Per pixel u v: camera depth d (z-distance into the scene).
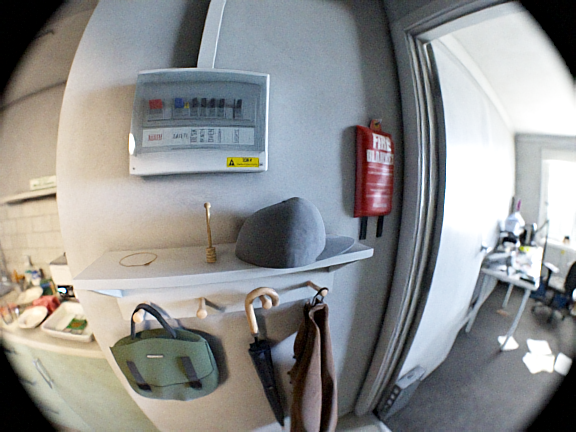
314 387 0.484
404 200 0.677
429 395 0.888
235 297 0.493
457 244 0.742
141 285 0.266
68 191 0.298
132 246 0.390
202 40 0.339
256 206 0.496
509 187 1.697
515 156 1.879
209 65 0.363
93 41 0.228
